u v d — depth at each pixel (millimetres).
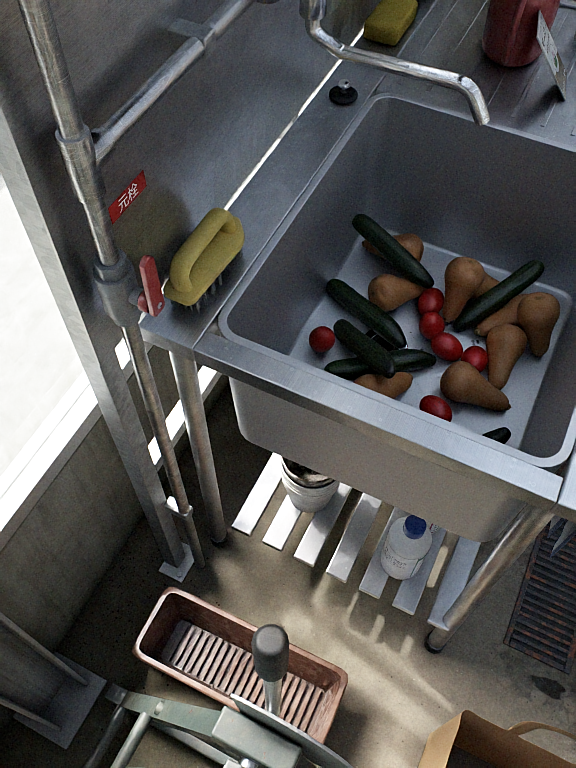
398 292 1247
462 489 937
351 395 856
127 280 743
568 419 857
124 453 1102
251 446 1719
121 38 667
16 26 546
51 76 547
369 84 1192
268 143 1086
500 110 1166
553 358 1234
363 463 1012
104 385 924
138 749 1360
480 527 1005
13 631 1055
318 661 1327
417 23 1292
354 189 1250
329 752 732
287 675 1425
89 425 1215
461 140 1181
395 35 1230
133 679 1429
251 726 785
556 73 1157
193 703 1406
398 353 1195
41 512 1174
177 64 699
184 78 795
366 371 1185
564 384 1001
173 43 739
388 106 1192
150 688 1420
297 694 1406
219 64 855
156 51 726
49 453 1156
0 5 524
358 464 1022
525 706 1408
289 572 1551
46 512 1190
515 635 1480
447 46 1264
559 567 1562
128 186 774
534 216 1227
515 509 935
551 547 1586
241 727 785
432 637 1411
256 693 1398
